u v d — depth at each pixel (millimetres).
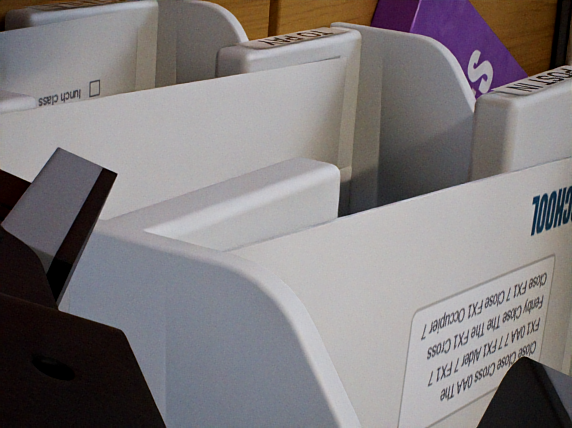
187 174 430
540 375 146
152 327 260
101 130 390
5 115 356
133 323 262
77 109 380
